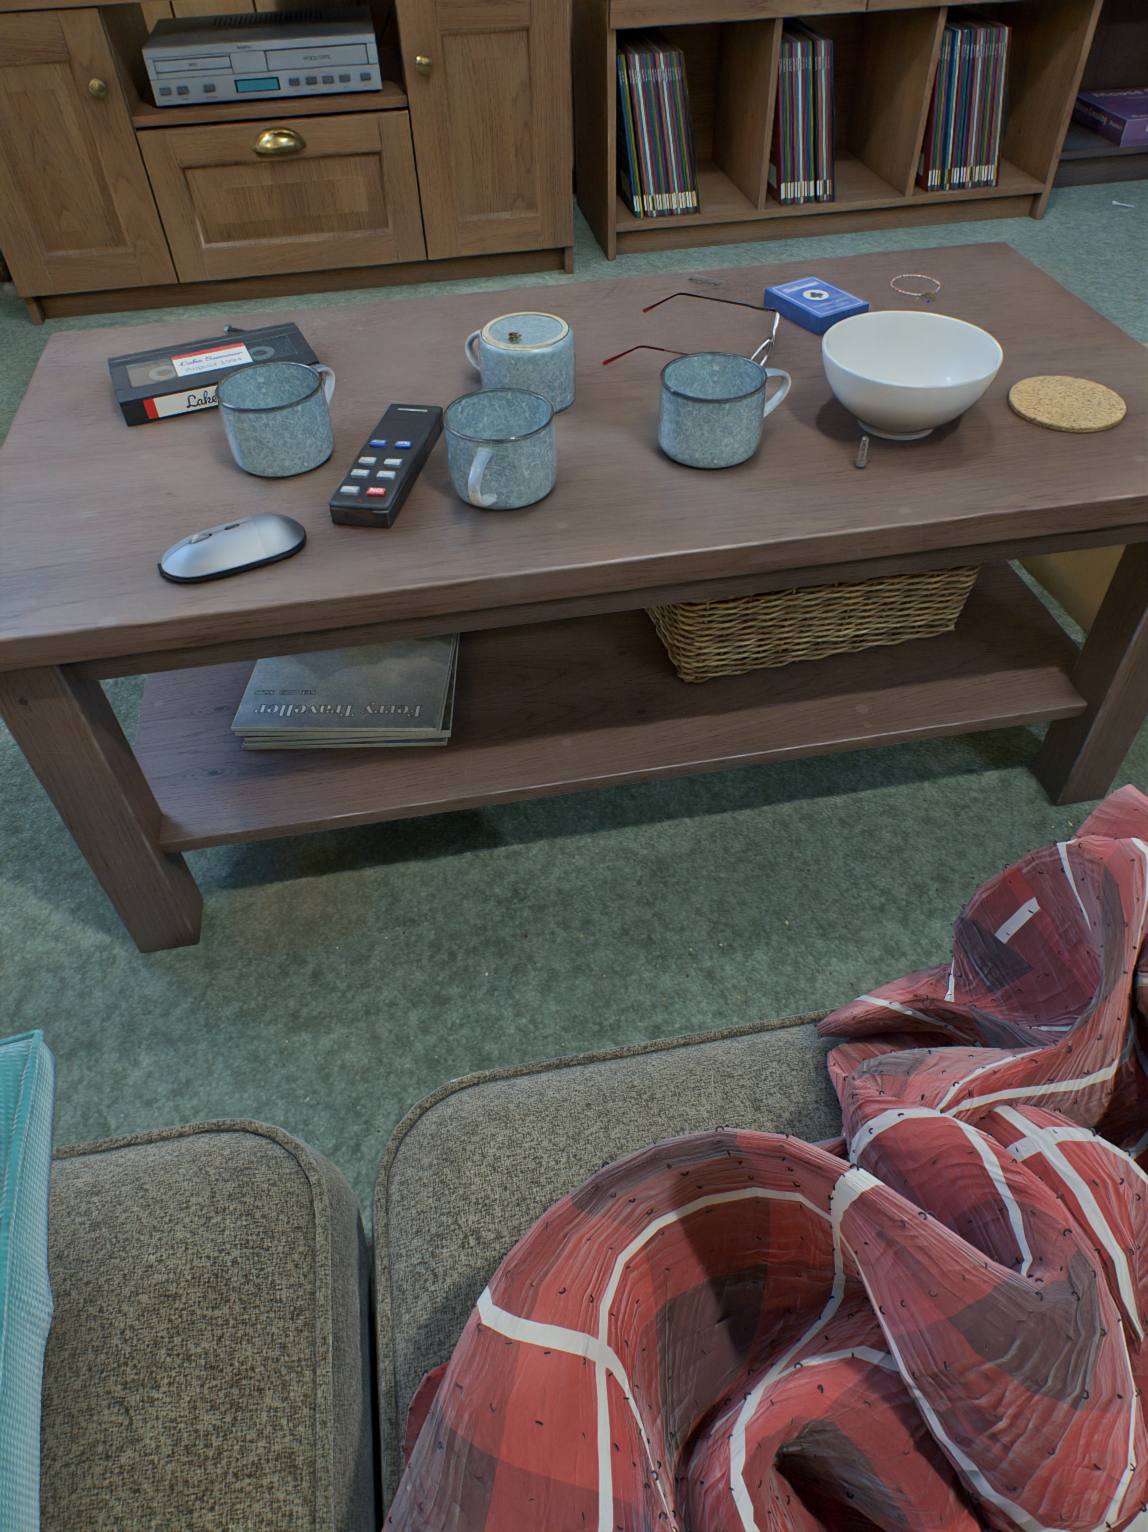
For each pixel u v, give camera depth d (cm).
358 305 113.3
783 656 109.9
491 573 77.0
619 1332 33.7
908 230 241.2
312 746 104.0
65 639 73.9
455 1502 29.7
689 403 82.5
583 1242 32.4
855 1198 28.4
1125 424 90.3
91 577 78.1
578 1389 31.7
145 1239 43.6
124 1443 38.1
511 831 114.1
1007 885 46.9
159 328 110.3
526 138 206.5
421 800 98.9
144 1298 41.7
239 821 97.6
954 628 115.1
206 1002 99.8
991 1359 25.6
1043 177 238.3
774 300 108.2
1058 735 111.9
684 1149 30.6
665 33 236.7
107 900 108.9
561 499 84.1
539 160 209.1
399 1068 94.4
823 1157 29.3
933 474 85.3
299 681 107.8
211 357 99.0
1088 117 262.1
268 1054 95.7
